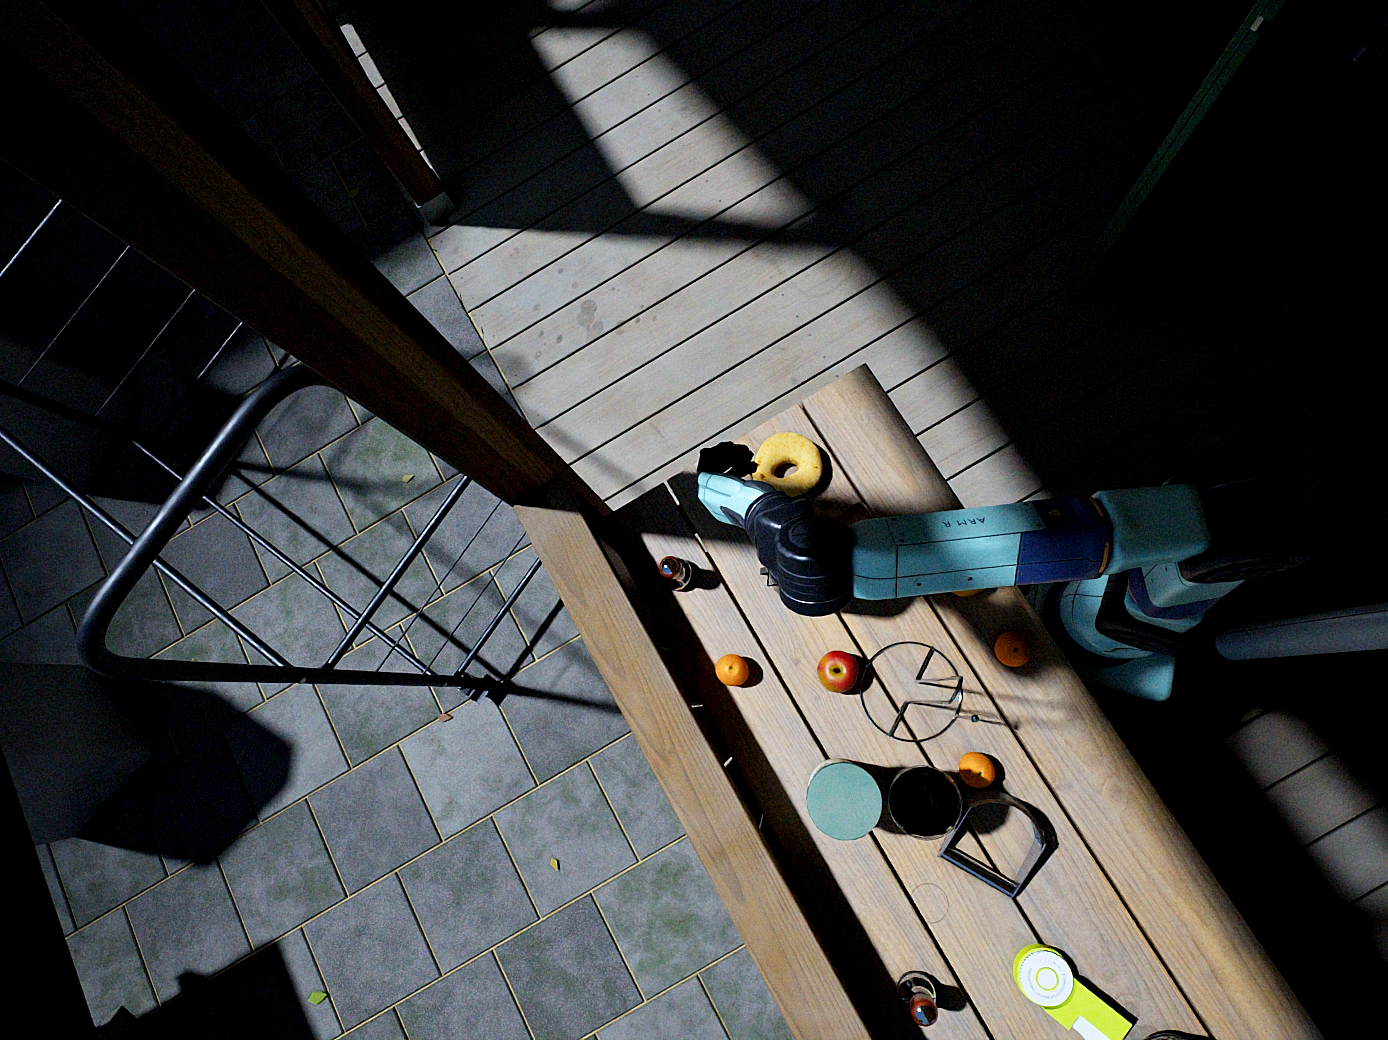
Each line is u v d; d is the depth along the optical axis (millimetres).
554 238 2379
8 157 428
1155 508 688
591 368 2287
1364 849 1825
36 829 2060
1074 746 1147
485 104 2496
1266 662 1922
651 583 1270
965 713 1174
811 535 714
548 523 1194
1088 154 2212
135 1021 2119
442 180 2466
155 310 2515
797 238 2279
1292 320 2060
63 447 2298
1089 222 2177
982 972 1109
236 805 2187
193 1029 2093
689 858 2010
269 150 2570
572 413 2270
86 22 399
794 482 1229
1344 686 1890
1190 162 1707
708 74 2414
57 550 2403
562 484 1202
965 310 2176
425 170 2253
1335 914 1811
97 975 2151
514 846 2072
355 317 673
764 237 2293
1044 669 1171
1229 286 2097
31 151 431
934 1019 1028
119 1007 2120
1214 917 1085
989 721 1168
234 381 2431
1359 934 1796
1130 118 2216
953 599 1205
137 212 492
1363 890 1811
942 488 1238
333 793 2159
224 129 526
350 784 2157
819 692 1206
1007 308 2162
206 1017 2094
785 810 1182
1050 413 2097
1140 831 1116
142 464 2421
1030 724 1159
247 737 2219
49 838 2131
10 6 372
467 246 2413
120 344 2508
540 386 2298
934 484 1240
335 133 2550
